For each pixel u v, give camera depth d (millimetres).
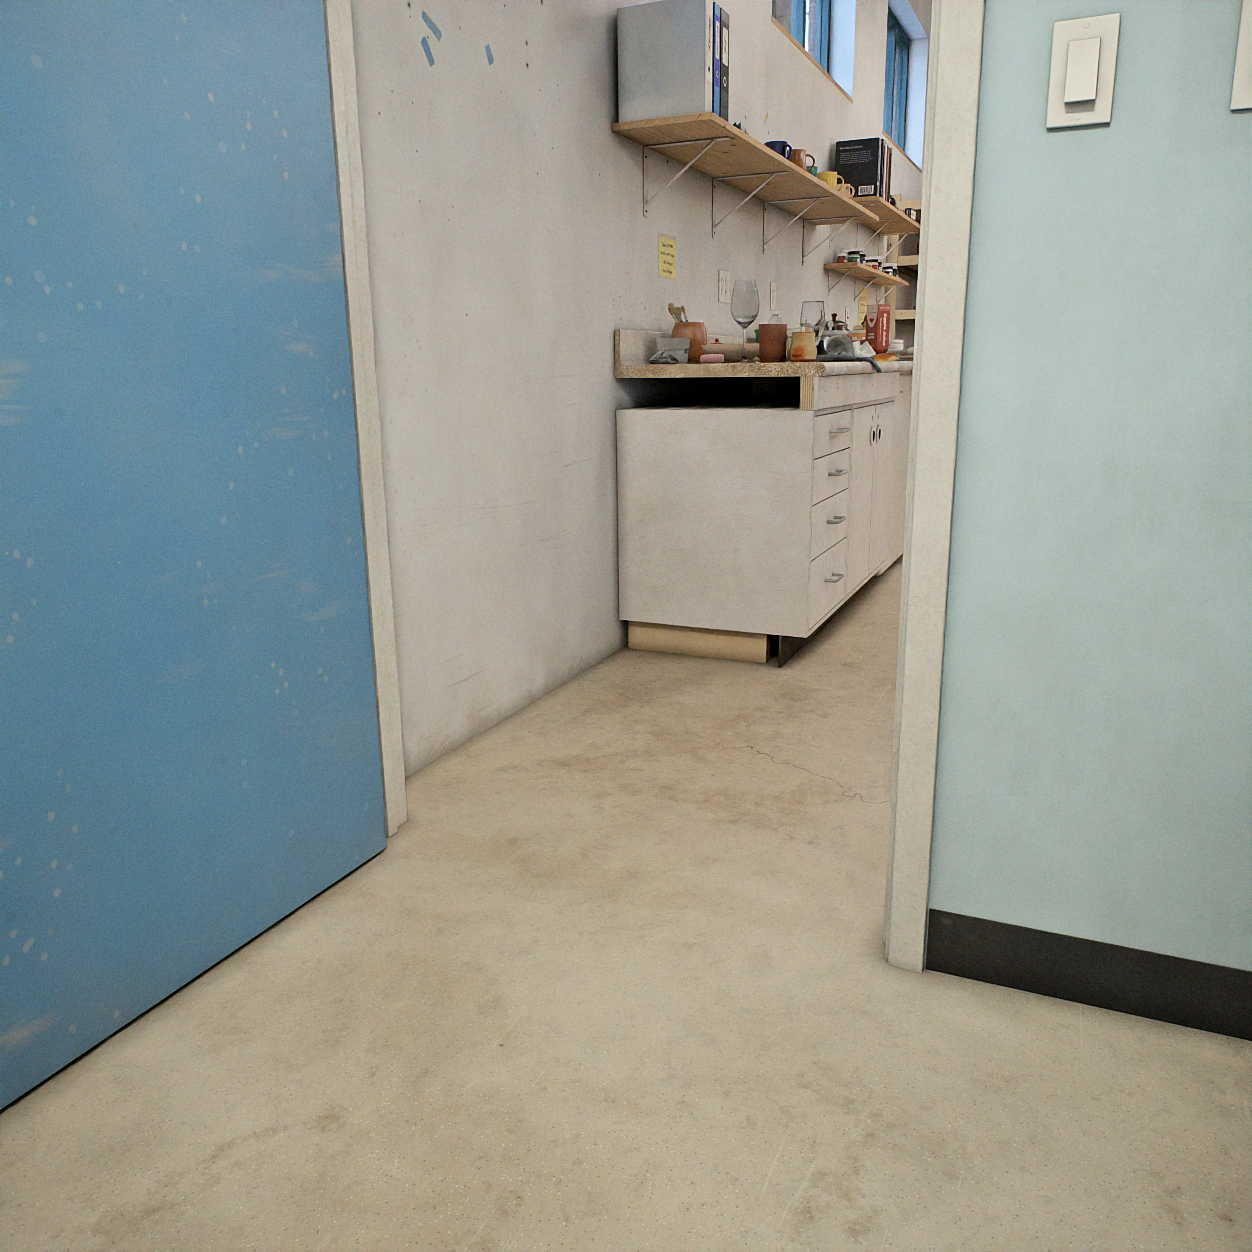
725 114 2922
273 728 1611
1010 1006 1427
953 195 1259
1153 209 1188
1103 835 1369
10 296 1165
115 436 1306
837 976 1503
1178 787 1317
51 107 1190
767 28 4026
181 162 1361
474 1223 1078
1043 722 1369
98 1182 1140
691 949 1578
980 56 1215
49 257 1204
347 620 1751
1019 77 1214
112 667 1332
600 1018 1414
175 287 1369
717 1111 1235
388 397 2085
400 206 2066
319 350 1631
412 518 2194
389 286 2057
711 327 3750
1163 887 1352
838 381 3003
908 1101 1247
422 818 2051
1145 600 1284
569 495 2845
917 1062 1316
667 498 3059
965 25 1213
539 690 2785
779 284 4471
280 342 1552
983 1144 1177
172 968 1467
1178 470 1237
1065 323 1252
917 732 1430
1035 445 1297
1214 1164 1143
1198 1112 1222
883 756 2339
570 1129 1209
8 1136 1211
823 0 5275
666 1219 1080
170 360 1372
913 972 1510
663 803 2105
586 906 1708
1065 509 1299
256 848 1600
